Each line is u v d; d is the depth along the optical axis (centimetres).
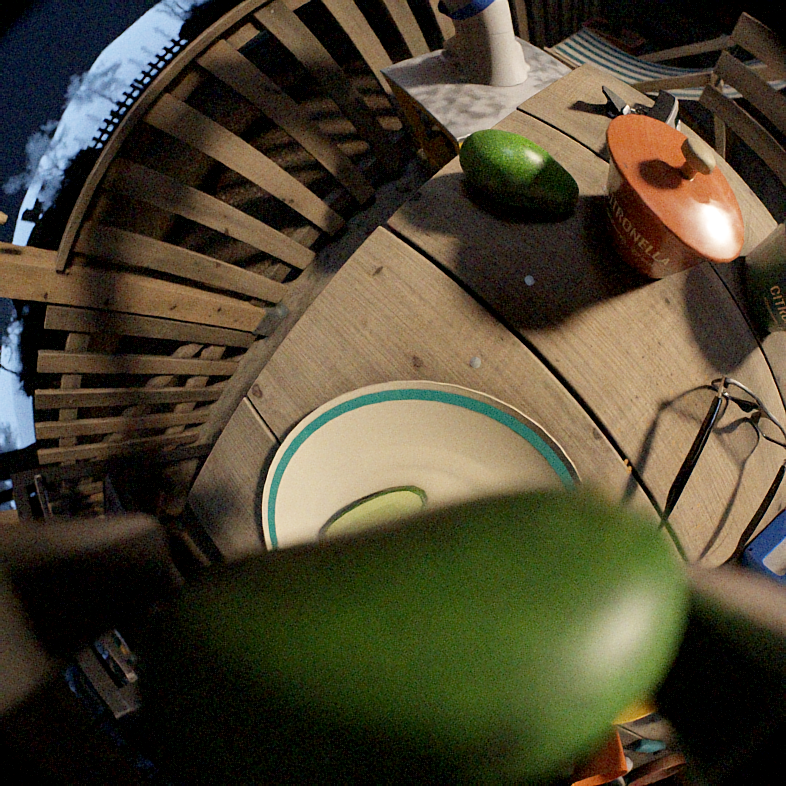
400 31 37.0
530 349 20.8
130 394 77.7
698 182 6.3
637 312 16.0
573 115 15.7
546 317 18.6
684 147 5.1
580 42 35.3
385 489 22.1
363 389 20.7
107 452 80.7
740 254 10.2
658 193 7.9
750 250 9.4
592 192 16.5
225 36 20.2
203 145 42.1
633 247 13.2
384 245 22.5
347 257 107.1
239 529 28.4
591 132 15.4
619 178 9.8
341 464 22.8
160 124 29.4
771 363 9.3
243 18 17.9
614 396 16.9
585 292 17.5
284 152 120.2
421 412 20.1
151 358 77.4
